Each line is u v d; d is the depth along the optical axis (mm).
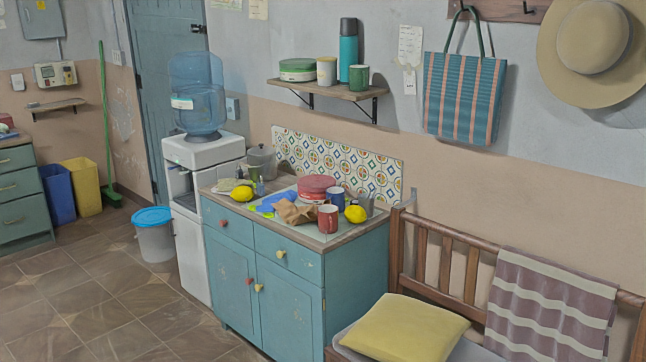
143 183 4086
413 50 1943
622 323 1662
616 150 1533
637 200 1529
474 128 1776
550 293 1668
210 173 2619
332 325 2087
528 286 1719
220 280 2557
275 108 2635
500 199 1855
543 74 1545
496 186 1852
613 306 1585
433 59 1835
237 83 2812
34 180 3496
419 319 1870
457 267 2078
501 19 1655
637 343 1519
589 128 1571
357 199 2259
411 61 1963
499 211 1871
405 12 1926
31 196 3508
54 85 3857
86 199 4032
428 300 2241
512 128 1749
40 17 3685
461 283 2086
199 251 2750
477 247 1839
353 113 2256
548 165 1694
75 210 4158
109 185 4236
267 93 2648
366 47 2104
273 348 2365
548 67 1531
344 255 2026
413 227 2188
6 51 3679
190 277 2922
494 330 1874
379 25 2027
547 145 1678
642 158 1489
